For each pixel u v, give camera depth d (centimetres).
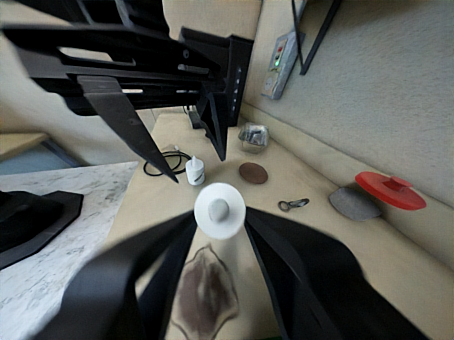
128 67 8.5
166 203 22.4
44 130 56.2
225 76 41.0
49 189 34.3
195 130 51.6
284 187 29.0
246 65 41.1
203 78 11.3
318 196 27.8
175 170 29.9
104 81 6.8
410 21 19.3
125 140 6.7
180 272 6.2
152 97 10.5
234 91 46.0
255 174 29.8
